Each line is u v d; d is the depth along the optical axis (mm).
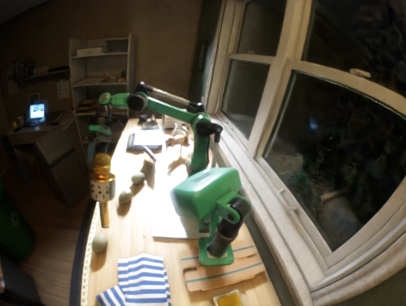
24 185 1340
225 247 229
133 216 619
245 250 543
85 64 1453
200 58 1447
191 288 401
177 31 1541
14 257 562
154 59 1687
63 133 1223
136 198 703
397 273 83
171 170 916
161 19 1409
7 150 1278
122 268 422
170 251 524
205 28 1309
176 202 203
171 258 501
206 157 540
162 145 1053
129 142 1048
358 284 155
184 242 565
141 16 1328
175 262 490
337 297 187
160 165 938
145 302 312
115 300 317
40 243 904
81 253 1023
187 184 208
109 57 1505
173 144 975
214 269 468
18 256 596
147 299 321
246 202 189
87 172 1888
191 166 550
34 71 1104
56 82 1442
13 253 549
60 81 1456
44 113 1595
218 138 452
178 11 1388
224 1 804
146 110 2046
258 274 477
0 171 1182
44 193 1389
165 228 590
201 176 226
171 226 603
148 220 619
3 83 1005
